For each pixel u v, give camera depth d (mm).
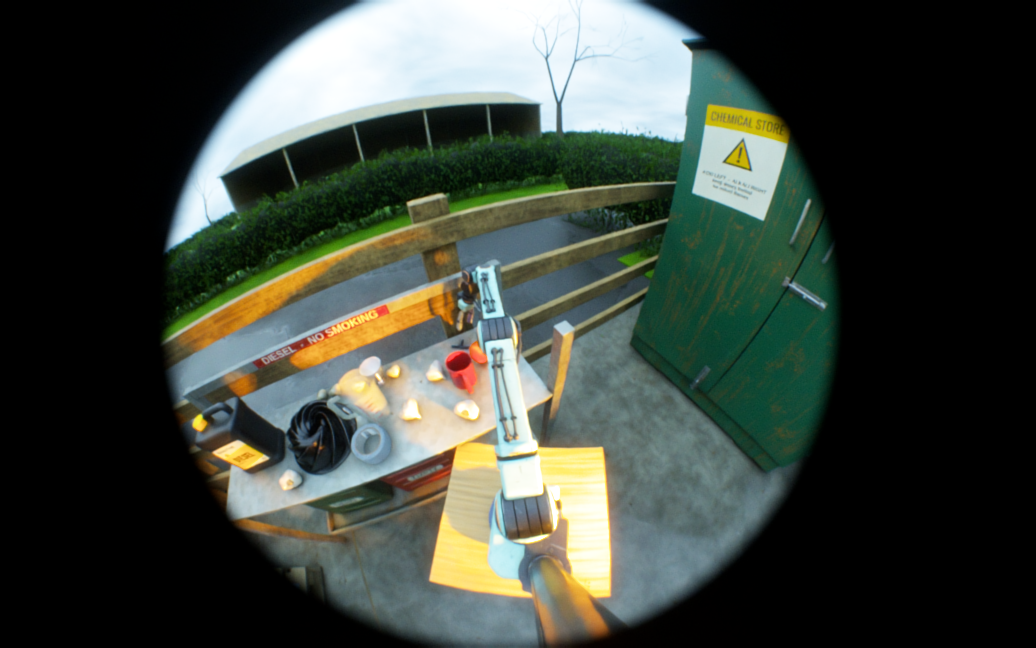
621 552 743
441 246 789
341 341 745
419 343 1943
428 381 762
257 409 1418
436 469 928
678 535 730
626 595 579
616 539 797
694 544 669
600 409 1370
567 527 311
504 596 656
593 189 904
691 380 1218
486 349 386
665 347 1356
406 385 753
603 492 484
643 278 2416
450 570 368
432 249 779
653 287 1307
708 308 1003
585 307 2122
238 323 506
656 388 1416
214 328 461
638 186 1016
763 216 609
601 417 1328
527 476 272
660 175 2124
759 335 767
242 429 412
